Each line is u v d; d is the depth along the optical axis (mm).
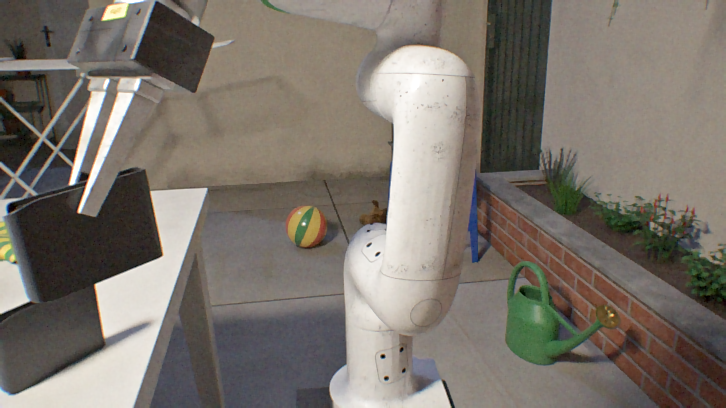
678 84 2075
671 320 1519
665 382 1573
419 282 507
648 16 2214
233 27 3624
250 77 3727
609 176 2534
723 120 1880
